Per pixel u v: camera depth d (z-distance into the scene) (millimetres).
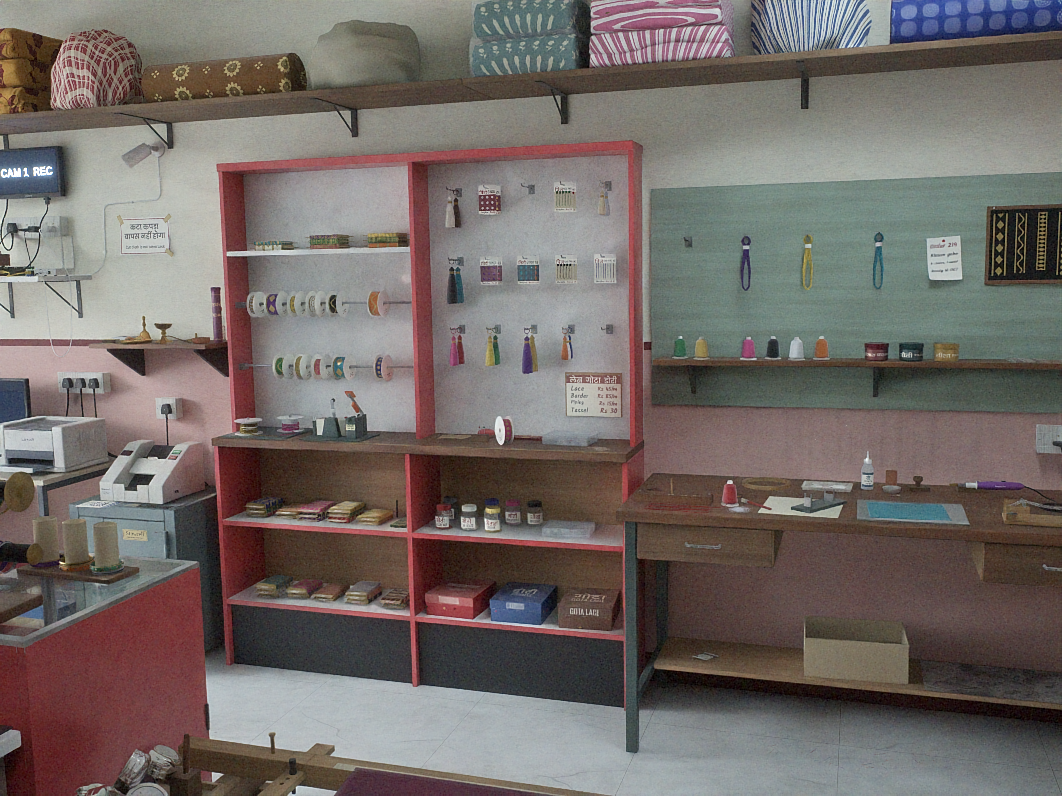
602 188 3533
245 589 4120
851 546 3534
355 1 3842
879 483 3461
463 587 3832
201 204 4148
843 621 3518
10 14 4316
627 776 3103
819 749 3251
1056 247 3208
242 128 4050
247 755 1980
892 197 3342
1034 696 3169
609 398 3707
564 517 3833
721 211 3512
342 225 3950
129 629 2036
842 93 3366
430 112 3805
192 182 4148
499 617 3685
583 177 3643
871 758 3186
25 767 1812
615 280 3620
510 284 3773
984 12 2976
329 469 4111
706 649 3608
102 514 3941
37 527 2175
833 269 3425
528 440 3730
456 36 3740
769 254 3481
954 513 3011
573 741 3338
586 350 3716
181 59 4095
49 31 4267
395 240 3771
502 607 3675
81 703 1913
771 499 3256
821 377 3479
